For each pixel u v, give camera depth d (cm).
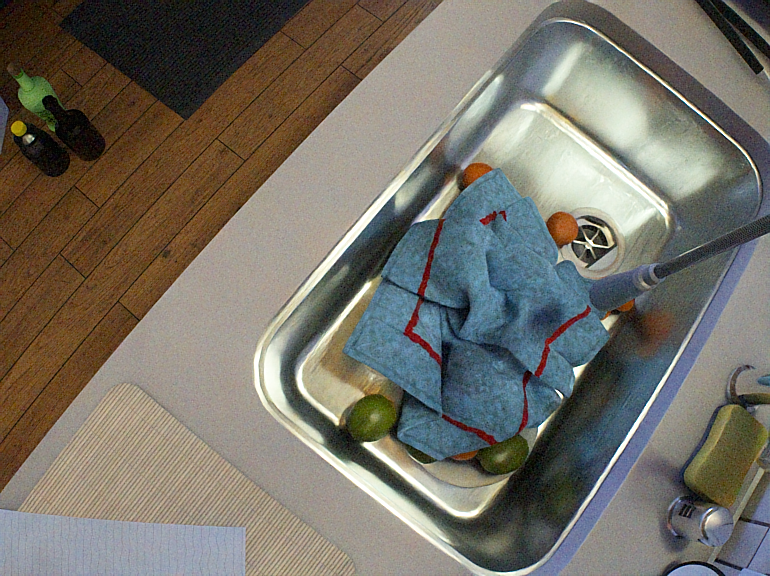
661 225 89.4
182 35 156.9
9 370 133.1
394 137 61.5
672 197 88.2
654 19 69.1
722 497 53.1
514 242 78.9
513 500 75.5
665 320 72.5
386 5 165.7
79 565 48.7
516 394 74.2
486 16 66.3
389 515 53.0
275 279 56.9
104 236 142.7
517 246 74.2
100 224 143.2
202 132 151.3
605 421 68.1
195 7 159.4
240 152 151.0
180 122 151.4
